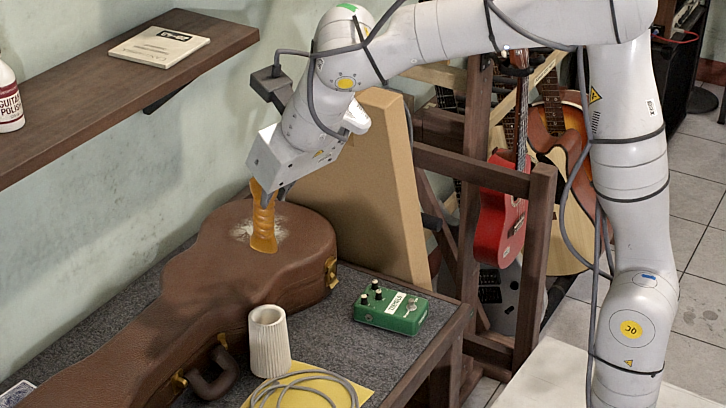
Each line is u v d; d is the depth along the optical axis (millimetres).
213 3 1742
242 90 1894
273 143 1276
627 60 1141
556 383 1566
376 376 1560
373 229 1751
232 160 1929
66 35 1455
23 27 1380
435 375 1774
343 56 1109
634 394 1302
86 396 1360
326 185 1754
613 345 1272
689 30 3585
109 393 1367
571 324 2921
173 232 1822
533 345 2229
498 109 2439
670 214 3438
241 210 1759
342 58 1110
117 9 1534
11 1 1349
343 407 1500
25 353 1562
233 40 1543
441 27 1096
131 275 1747
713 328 2924
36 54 1414
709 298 3045
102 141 1586
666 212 1214
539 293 2149
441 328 1665
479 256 2276
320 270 1674
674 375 2748
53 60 1446
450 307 1711
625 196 1168
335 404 1505
